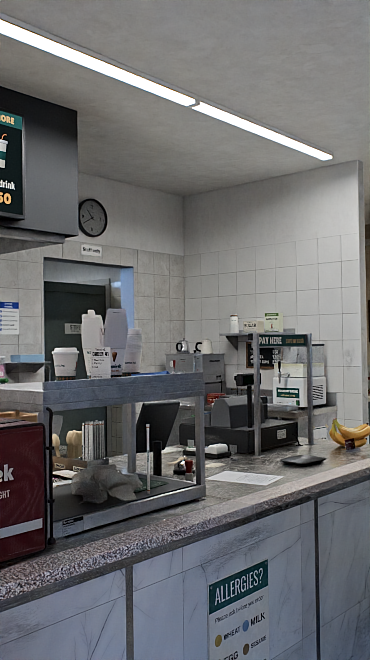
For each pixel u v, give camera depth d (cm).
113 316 206.3
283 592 214.3
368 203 650.3
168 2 262.4
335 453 287.4
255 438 281.8
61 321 633.3
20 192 345.2
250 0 261.7
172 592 175.0
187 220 605.4
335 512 240.8
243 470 251.9
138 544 162.7
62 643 147.8
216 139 439.6
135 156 476.9
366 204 654.9
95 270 690.7
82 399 172.3
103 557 154.1
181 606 177.5
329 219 507.9
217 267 581.4
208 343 555.9
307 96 364.8
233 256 569.6
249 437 288.4
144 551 164.3
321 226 512.5
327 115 395.8
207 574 185.9
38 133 361.6
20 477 151.5
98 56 307.1
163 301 585.8
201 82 343.2
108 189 540.0
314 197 516.9
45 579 141.8
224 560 191.8
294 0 262.1
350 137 439.1
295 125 413.3
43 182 363.3
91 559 151.4
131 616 163.4
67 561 148.6
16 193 343.4
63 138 374.4
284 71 330.7
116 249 545.1
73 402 170.4
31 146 357.9
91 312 215.5
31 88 348.3
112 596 159.2
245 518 199.4
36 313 484.0
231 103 373.9
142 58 313.5
